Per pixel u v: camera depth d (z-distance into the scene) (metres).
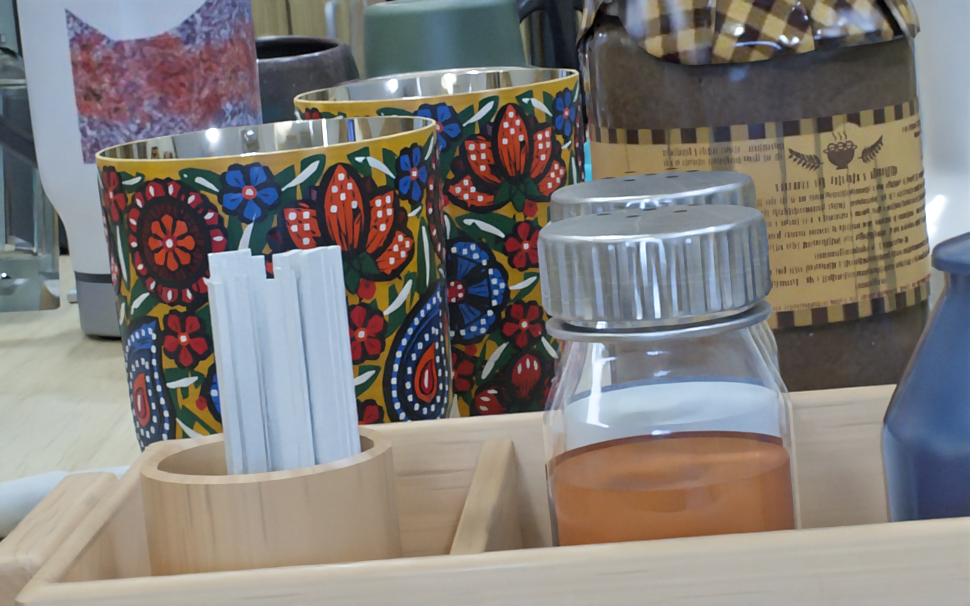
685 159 0.605
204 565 0.466
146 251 0.596
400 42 1.213
